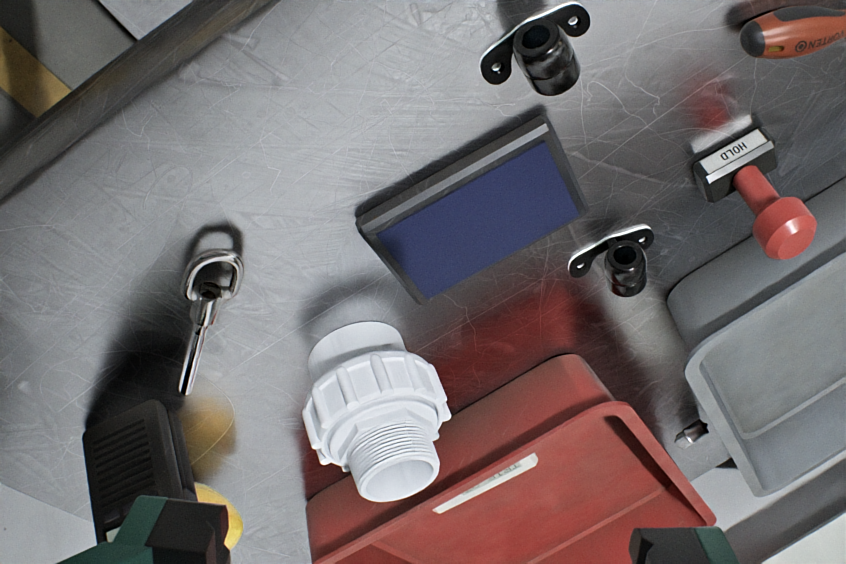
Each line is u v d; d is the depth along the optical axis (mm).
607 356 668
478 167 465
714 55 484
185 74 376
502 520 801
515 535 836
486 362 615
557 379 623
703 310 603
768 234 501
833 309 745
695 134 525
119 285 446
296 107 411
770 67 507
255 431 578
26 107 1352
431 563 816
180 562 130
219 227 445
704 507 805
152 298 461
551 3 421
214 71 380
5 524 1302
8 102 1331
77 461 534
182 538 132
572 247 559
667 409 769
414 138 451
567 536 885
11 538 1283
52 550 1238
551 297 589
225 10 376
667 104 499
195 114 392
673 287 634
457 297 553
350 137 435
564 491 803
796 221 495
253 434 579
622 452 788
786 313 717
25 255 409
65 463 531
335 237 480
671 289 635
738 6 464
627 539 877
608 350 662
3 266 408
